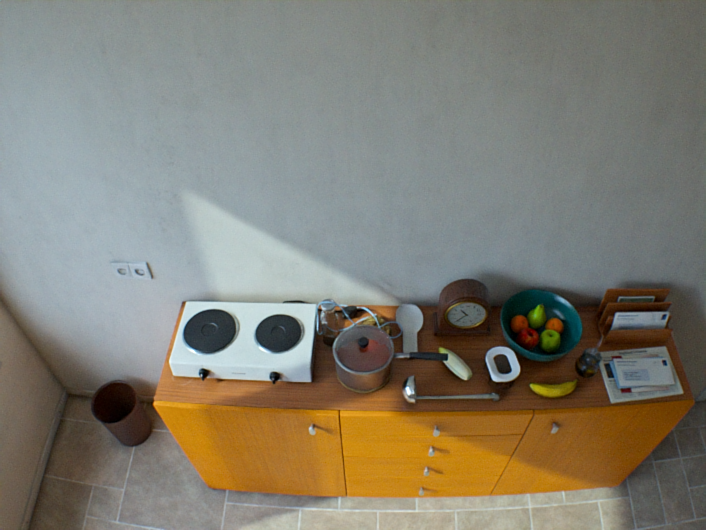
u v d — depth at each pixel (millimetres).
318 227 1657
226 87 1312
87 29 1172
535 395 1629
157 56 1242
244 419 1648
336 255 1743
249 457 1870
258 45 1227
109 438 2361
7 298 1981
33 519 2029
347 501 2181
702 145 1360
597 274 1771
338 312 1875
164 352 2193
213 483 2103
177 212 1624
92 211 1625
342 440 1729
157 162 1485
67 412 2447
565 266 1748
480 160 1457
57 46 1200
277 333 1711
